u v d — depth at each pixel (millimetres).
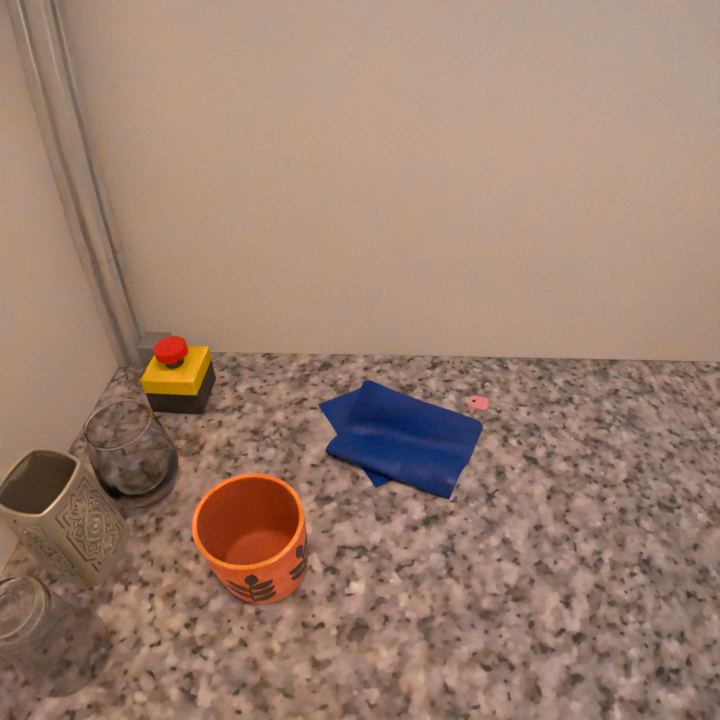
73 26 379
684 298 560
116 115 439
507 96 423
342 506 449
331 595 375
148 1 369
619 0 354
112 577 377
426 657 331
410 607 366
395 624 354
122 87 421
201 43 397
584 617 349
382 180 487
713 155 438
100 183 477
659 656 314
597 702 292
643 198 479
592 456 491
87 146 446
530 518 432
